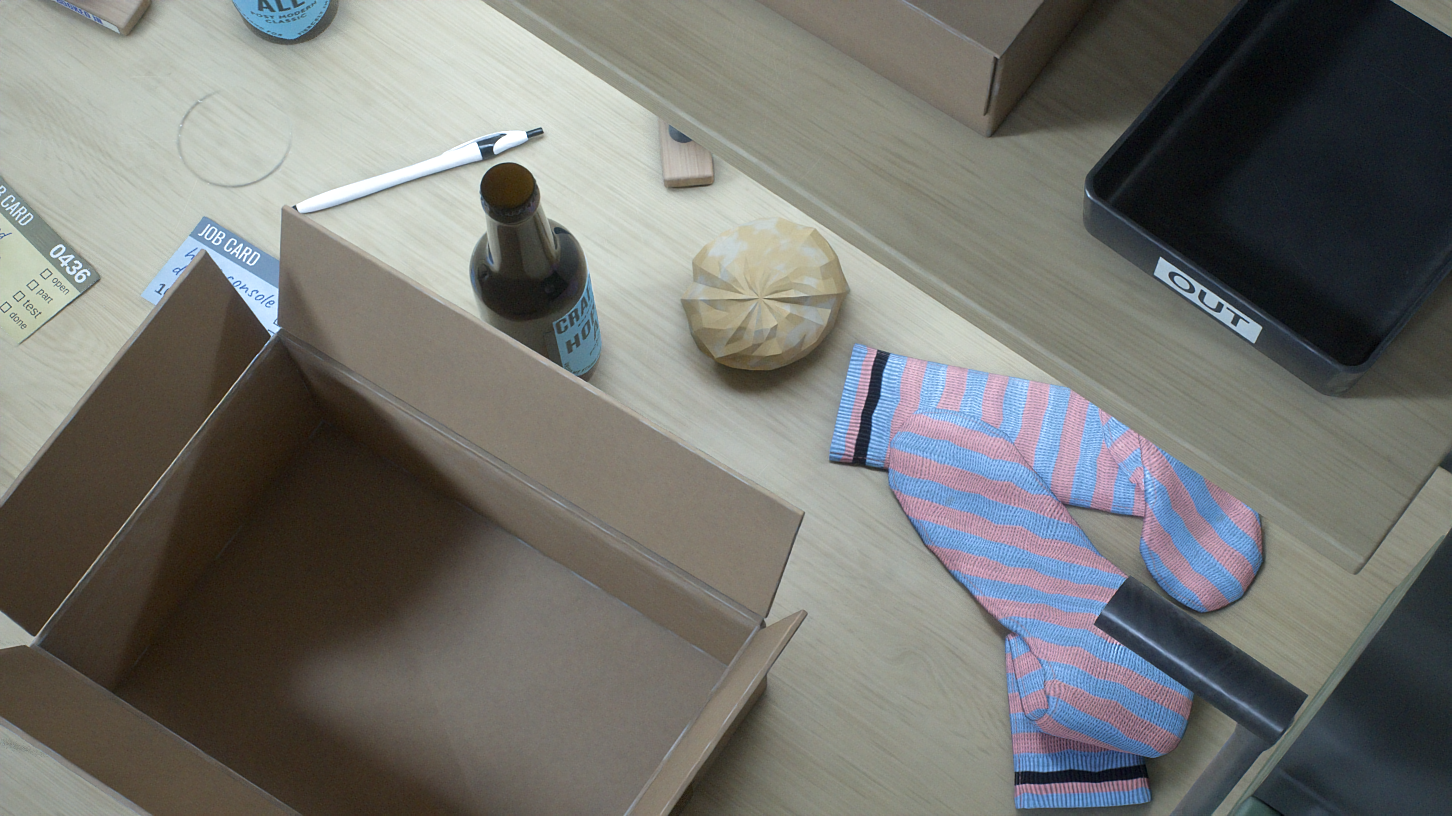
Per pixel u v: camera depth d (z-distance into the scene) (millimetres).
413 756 1346
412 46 1481
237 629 1369
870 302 1428
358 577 1377
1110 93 940
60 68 1479
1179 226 920
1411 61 940
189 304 1211
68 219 1449
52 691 1191
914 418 1389
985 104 905
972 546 1374
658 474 1192
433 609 1371
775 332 1371
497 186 1206
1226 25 910
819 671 1362
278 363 1303
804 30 949
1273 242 918
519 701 1355
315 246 1212
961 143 934
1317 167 927
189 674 1361
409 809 1337
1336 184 925
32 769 1350
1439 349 907
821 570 1380
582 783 1341
